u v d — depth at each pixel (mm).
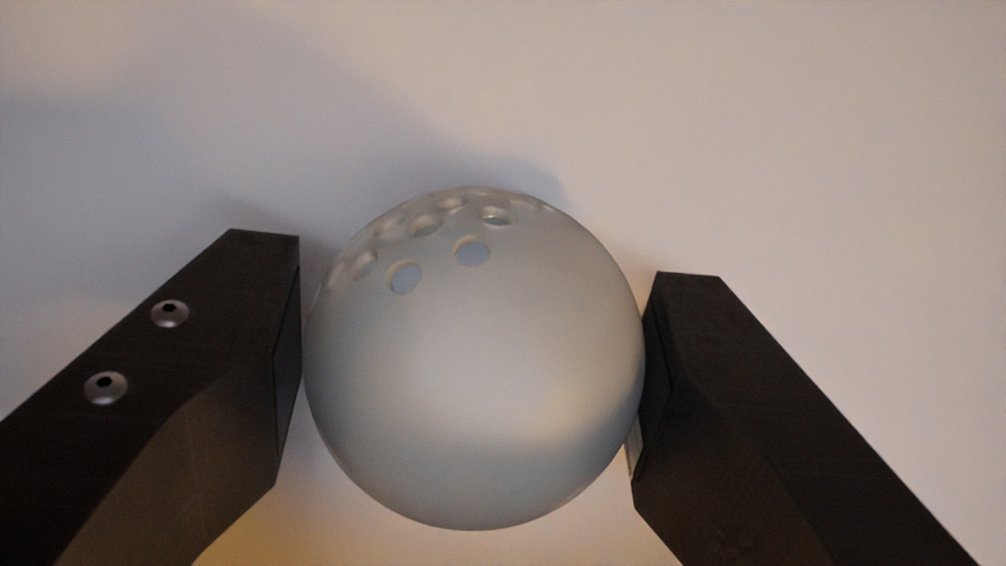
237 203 131
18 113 131
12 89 131
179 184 131
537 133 134
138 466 77
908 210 135
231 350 89
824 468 88
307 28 134
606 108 134
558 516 129
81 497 73
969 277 134
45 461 75
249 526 127
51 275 129
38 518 70
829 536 81
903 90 136
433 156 133
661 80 135
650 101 135
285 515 127
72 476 74
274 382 97
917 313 134
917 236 135
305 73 133
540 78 134
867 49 137
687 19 136
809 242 134
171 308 91
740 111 135
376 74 133
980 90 137
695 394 95
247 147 132
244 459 97
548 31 135
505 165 133
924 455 132
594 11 136
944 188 135
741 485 92
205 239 130
